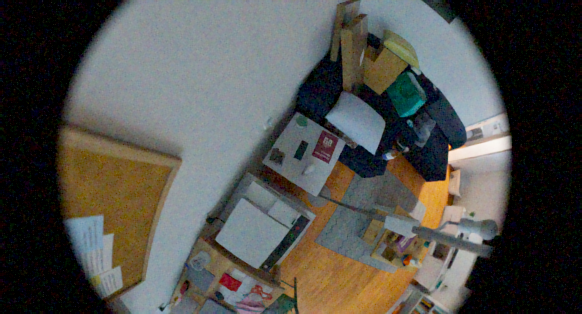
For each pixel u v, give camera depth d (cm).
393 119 102.2
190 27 9.8
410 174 134.1
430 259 95.4
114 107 7.0
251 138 61.8
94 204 5.9
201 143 31.0
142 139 13.8
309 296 112.0
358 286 111.7
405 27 53.9
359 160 100.2
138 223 16.3
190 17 8.4
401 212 84.9
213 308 45.4
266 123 65.4
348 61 52.6
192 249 57.9
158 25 5.9
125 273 11.0
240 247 56.4
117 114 7.8
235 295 50.3
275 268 72.6
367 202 129.9
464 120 66.3
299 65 55.1
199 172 36.6
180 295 45.1
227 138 42.3
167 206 27.1
